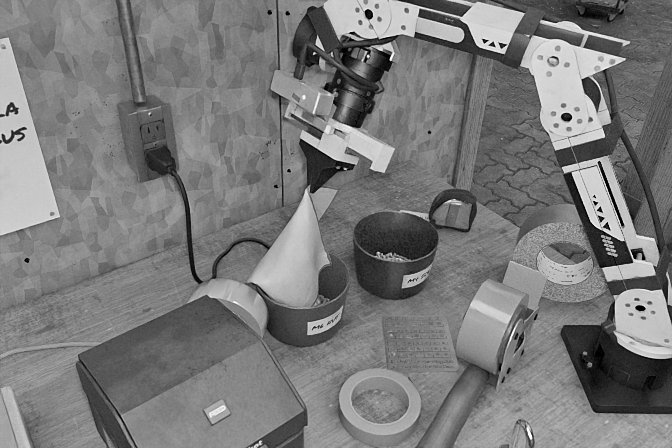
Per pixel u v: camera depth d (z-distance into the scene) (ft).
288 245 2.759
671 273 7.964
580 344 2.890
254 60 3.235
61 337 2.919
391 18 2.329
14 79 2.575
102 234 3.206
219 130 3.317
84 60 2.731
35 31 2.562
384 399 2.671
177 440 2.005
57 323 2.991
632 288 2.496
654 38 15.096
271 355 2.251
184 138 3.215
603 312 3.140
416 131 4.267
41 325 2.978
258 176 3.630
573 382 2.773
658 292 2.465
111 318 3.025
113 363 2.217
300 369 2.794
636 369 2.626
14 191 2.800
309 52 2.568
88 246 3.192
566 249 8.316
